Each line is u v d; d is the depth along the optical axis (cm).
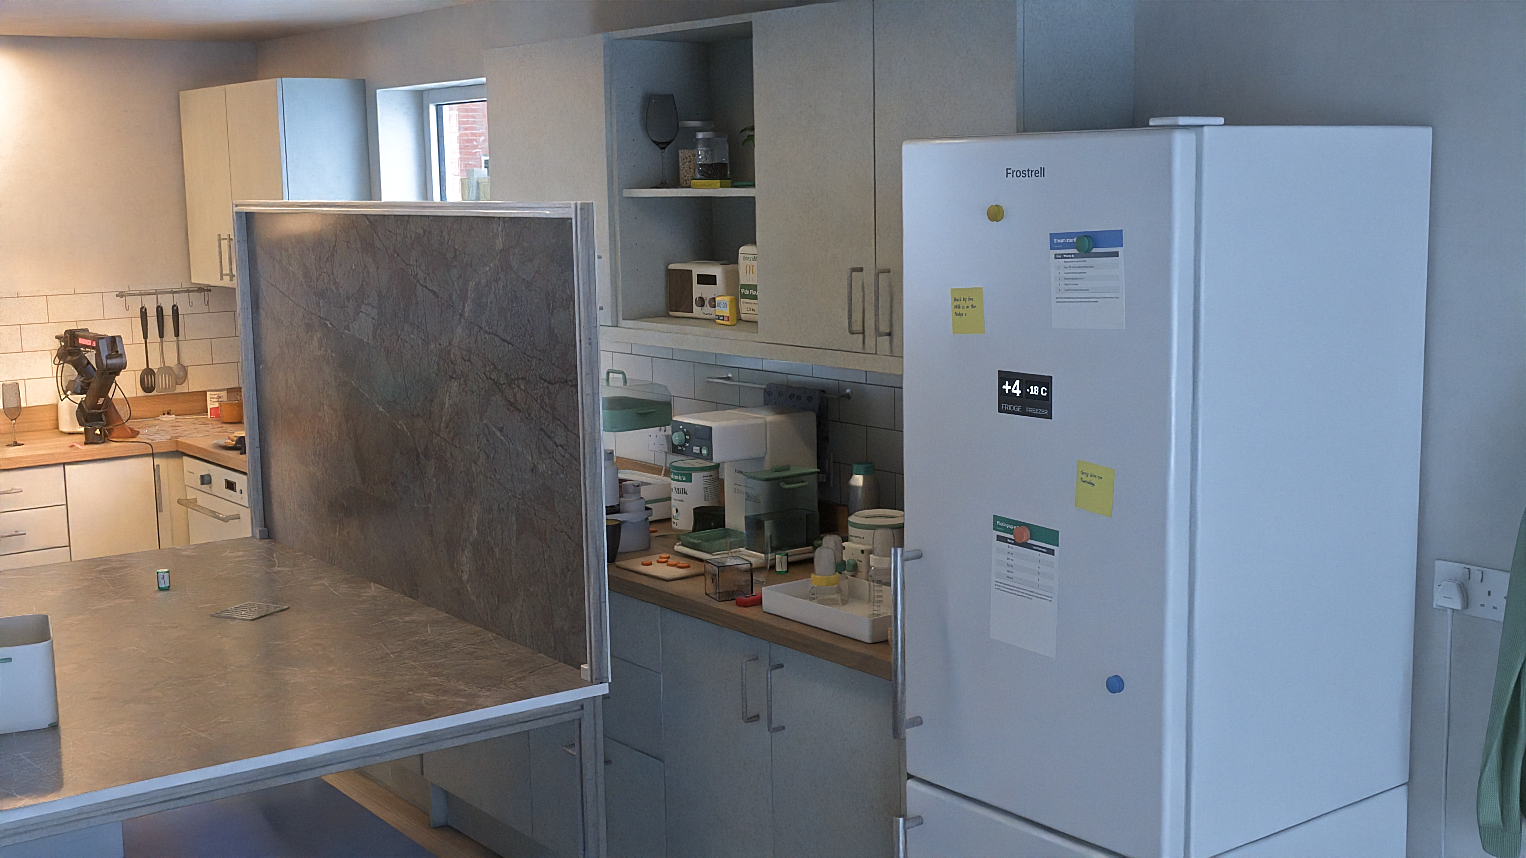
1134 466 266.0
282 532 487.7
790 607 351.9
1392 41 297.2
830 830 344.5
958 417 295.5
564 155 450.6
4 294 637.5
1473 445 293.1
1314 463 281.7
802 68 371.4
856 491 400.9
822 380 427.3
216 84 676.3
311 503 467.9
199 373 683.8
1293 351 275.3
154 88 662.3
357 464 440.2
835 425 425.1
